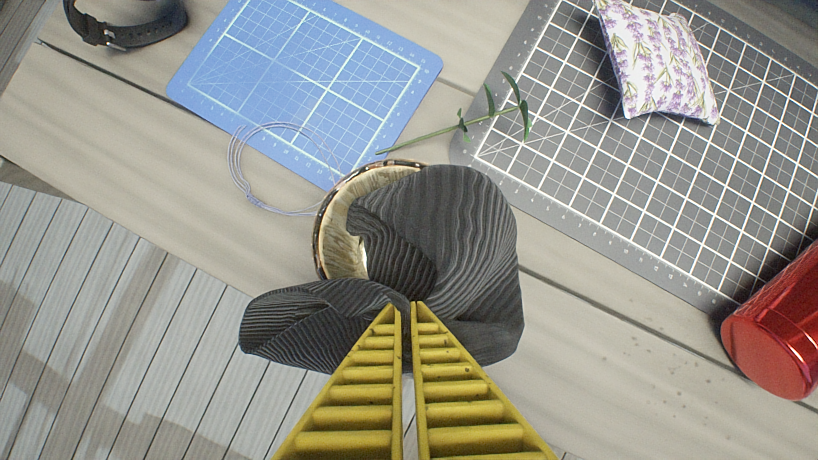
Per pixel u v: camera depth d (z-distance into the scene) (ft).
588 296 0.972
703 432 0.924
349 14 1.059
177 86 1.040
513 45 1.046
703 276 0.963
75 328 3.724
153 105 1.047
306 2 1.066
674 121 1.015
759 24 1.062
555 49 1.043
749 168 0.997
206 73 1.043
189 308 3.741
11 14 4.204
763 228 0.977
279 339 0.596
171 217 1.007
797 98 1.022
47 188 1.222
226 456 3.564
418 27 1.065
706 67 1.035
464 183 0.641
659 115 1.018
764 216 0.981
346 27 1.054
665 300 0.966
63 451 3.569
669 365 0.946
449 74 1.046
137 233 1.003
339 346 0.594
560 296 0.971
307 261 0.989
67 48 1.076
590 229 0.982
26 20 4.185
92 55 1.071
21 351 3.696
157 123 1.040
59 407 3.631
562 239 0.989
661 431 0.926
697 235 0.977
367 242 0.914
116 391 3.643
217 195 1.012
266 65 1.043
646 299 0.967
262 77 1.039
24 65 1.072
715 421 0.927
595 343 0.956
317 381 3.645
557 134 1.013
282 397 3.630
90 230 3.847
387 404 0.355
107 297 3.761
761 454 0.913
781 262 0.965
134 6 1.089
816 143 1.005
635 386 0.941
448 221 0.603
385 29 1.052
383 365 0.414
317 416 0.322
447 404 0.326
